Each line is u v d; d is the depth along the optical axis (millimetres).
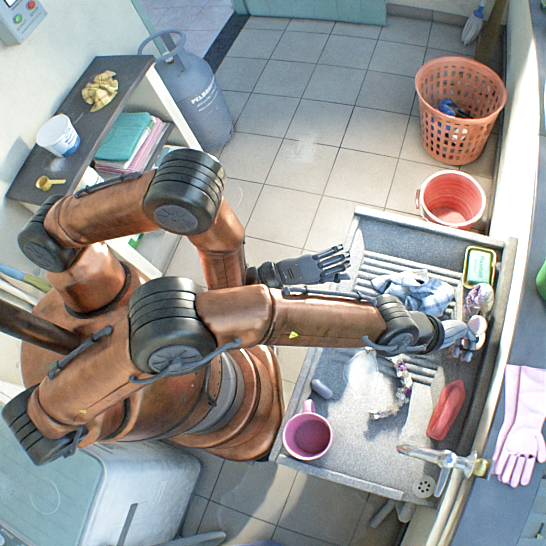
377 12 2443
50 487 1082
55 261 753
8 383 1606
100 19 1653
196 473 1708
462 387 1069
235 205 2262
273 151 2337
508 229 1353
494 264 1175
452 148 1959
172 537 1629
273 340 537
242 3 2737
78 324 853
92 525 1057
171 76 1927
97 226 665
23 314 696
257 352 1700
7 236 1589
